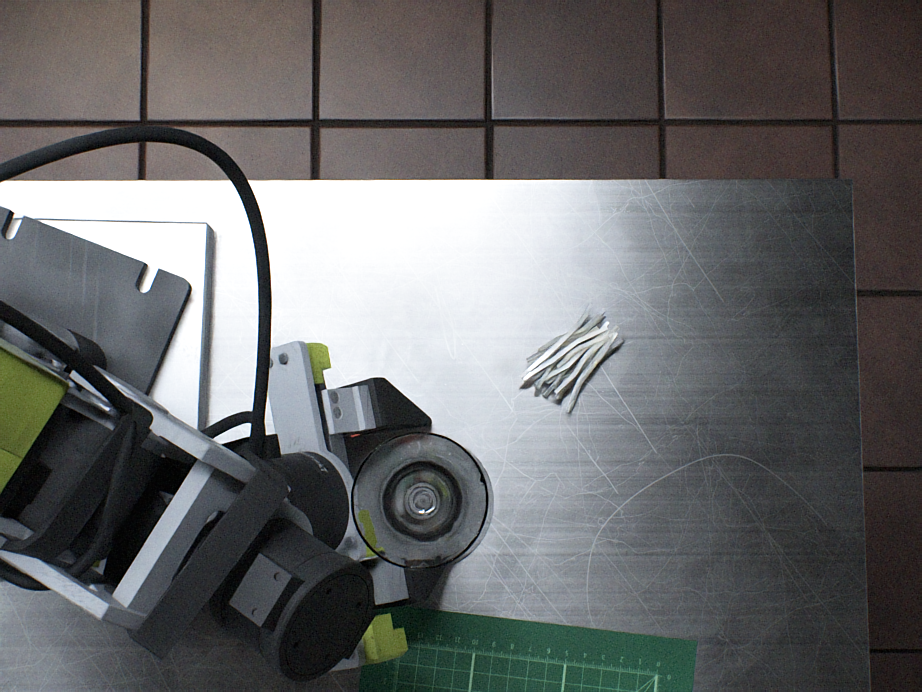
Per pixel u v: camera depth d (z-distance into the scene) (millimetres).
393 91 1711
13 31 1719
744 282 824
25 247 799
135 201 828
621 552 806
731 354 819
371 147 1702
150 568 588
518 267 824
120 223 810
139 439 579
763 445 813
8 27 1719
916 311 1681
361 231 827
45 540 567
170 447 646
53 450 577
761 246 826
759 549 806
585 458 812
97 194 829
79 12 1722
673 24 1721
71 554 583
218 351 818
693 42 1718
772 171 1701
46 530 565
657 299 822
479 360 818
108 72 1713
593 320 805
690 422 814
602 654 796
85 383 586
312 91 1710
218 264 824
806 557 806
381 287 823
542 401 815
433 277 824
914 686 1631
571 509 808
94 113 1708
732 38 1719
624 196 829
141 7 1723
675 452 812
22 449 552
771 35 1719
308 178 1698
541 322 821
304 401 731
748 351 819
